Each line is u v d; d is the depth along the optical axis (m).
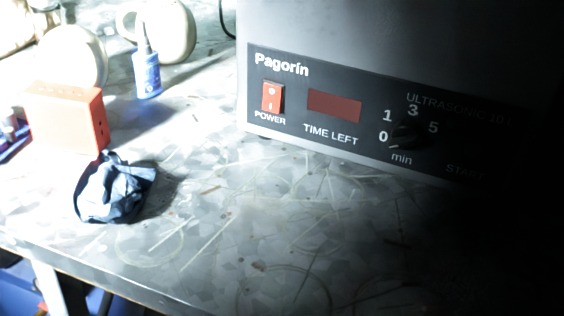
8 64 0.839
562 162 0.712
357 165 0.689
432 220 0.619
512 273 0.565
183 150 0.697
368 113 0.611
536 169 0.698
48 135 0.673
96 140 0.664
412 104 0.583
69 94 0.643
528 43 0.504
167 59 0.830
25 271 1.166
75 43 0.708
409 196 0.649
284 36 0.600
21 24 0.860
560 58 0.500
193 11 1.012
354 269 0.560
